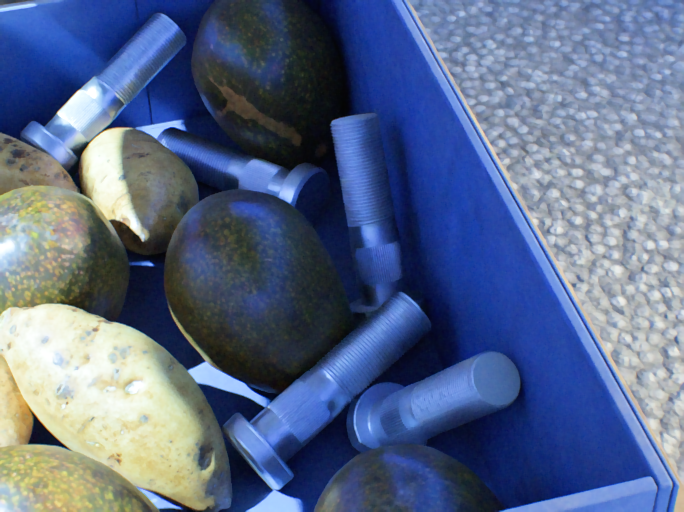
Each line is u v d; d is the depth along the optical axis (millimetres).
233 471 578
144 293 657
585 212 897
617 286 846
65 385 535
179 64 733
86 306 578
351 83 693
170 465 536
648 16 1064
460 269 559
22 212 571
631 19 1061
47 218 569
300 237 576
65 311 549
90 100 683
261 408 603
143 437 531
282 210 583
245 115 679
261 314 565
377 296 616
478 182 512
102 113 685
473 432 588
